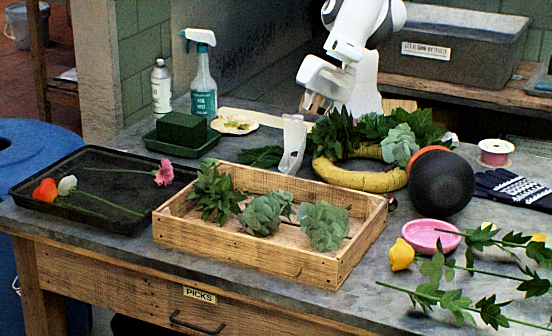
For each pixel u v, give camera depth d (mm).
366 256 1760
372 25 1988
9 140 2662
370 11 1966
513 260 1753
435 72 3456
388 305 1601
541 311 1590
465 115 3982
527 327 1544
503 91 3371
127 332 2274
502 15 3638
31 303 2034
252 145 2263
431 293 1578
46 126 2784
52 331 2067
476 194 2004
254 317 1714
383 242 1812
